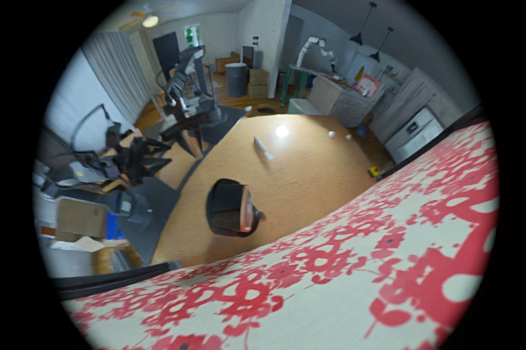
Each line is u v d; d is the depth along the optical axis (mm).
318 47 1697
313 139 688
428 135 883
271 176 538
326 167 607
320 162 615
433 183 59
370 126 2549
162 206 391
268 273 131
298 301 57
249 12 860
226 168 528
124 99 416
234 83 1782
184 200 443
